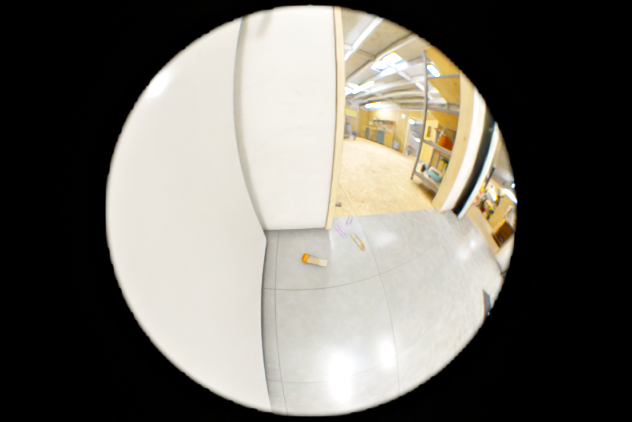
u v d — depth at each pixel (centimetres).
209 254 7.9
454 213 44.7
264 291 22.7
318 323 16.8
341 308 19.6
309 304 21.0
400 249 30.8
